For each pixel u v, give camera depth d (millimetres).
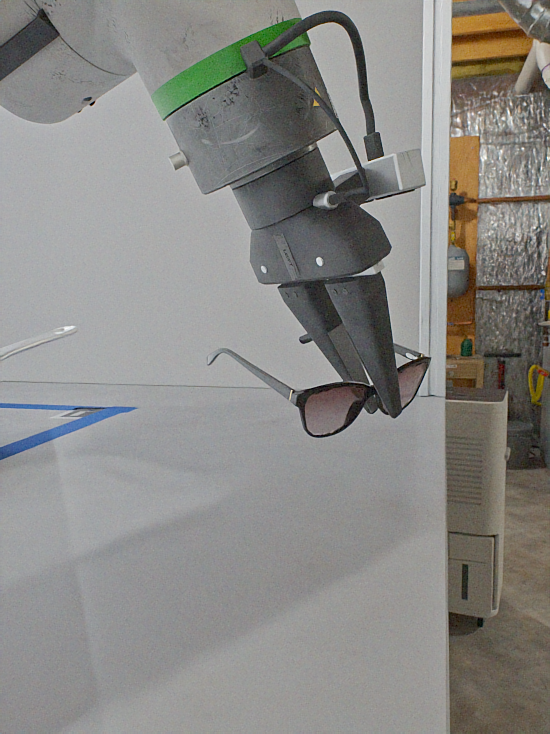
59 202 1131
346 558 389
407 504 485
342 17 368
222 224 1058
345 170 453
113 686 266
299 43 363
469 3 3009
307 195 392
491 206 3918
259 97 354
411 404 903
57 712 250
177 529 441
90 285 1135
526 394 4000
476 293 3999
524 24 2266
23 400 986
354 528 438
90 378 1157
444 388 958
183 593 347
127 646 296
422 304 952
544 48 2927
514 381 4008
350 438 703
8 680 271
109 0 353
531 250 3895
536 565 2336
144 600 340
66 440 713
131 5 346
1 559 395
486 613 1856
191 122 368
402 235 986
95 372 1153
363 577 363
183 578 366
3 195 1158
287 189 389
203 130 367
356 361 473
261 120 358
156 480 557
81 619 321
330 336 459
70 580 365
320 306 454
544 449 3647
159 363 1118
